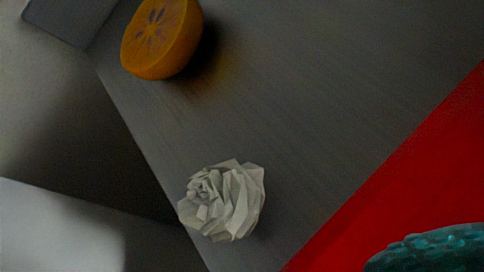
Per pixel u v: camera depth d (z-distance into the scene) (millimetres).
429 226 192
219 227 239
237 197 241
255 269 251
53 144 569
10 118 524
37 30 478
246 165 271
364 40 253
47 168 587
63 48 502
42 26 466
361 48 252
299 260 191
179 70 342
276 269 242
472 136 176
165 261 368
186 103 345
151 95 382
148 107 379
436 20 227
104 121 582
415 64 227
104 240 337
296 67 281
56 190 614
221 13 353
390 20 245
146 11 368
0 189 325
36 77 508
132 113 393
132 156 637
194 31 331
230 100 312
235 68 320
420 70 224
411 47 231
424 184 183
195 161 316
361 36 255
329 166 241
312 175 246
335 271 195
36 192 366
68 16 471
